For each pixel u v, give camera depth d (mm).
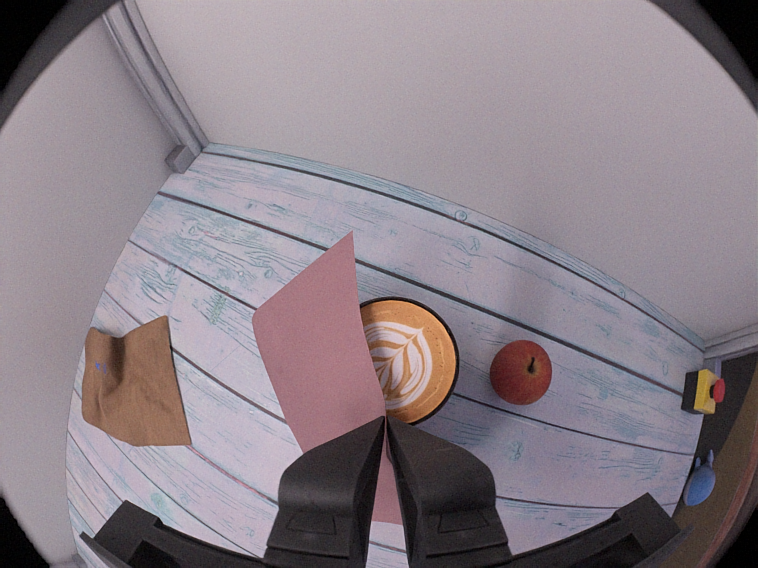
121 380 271
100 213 271
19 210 114
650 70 85
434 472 62
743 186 78
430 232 342
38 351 185
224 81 257
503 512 238
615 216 235
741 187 82
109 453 238
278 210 353
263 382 287
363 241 338
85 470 217
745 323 174
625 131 147
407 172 337
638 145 149
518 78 163
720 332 240
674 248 208
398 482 93
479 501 54
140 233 350
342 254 171
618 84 116
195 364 290
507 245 338
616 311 311
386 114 259
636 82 103
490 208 335
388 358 156
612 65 105
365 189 362
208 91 278
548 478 248
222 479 248
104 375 245
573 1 77
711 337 267
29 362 163
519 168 254
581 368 289
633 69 95
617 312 310
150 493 228
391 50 182
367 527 74
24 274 148
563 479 246
